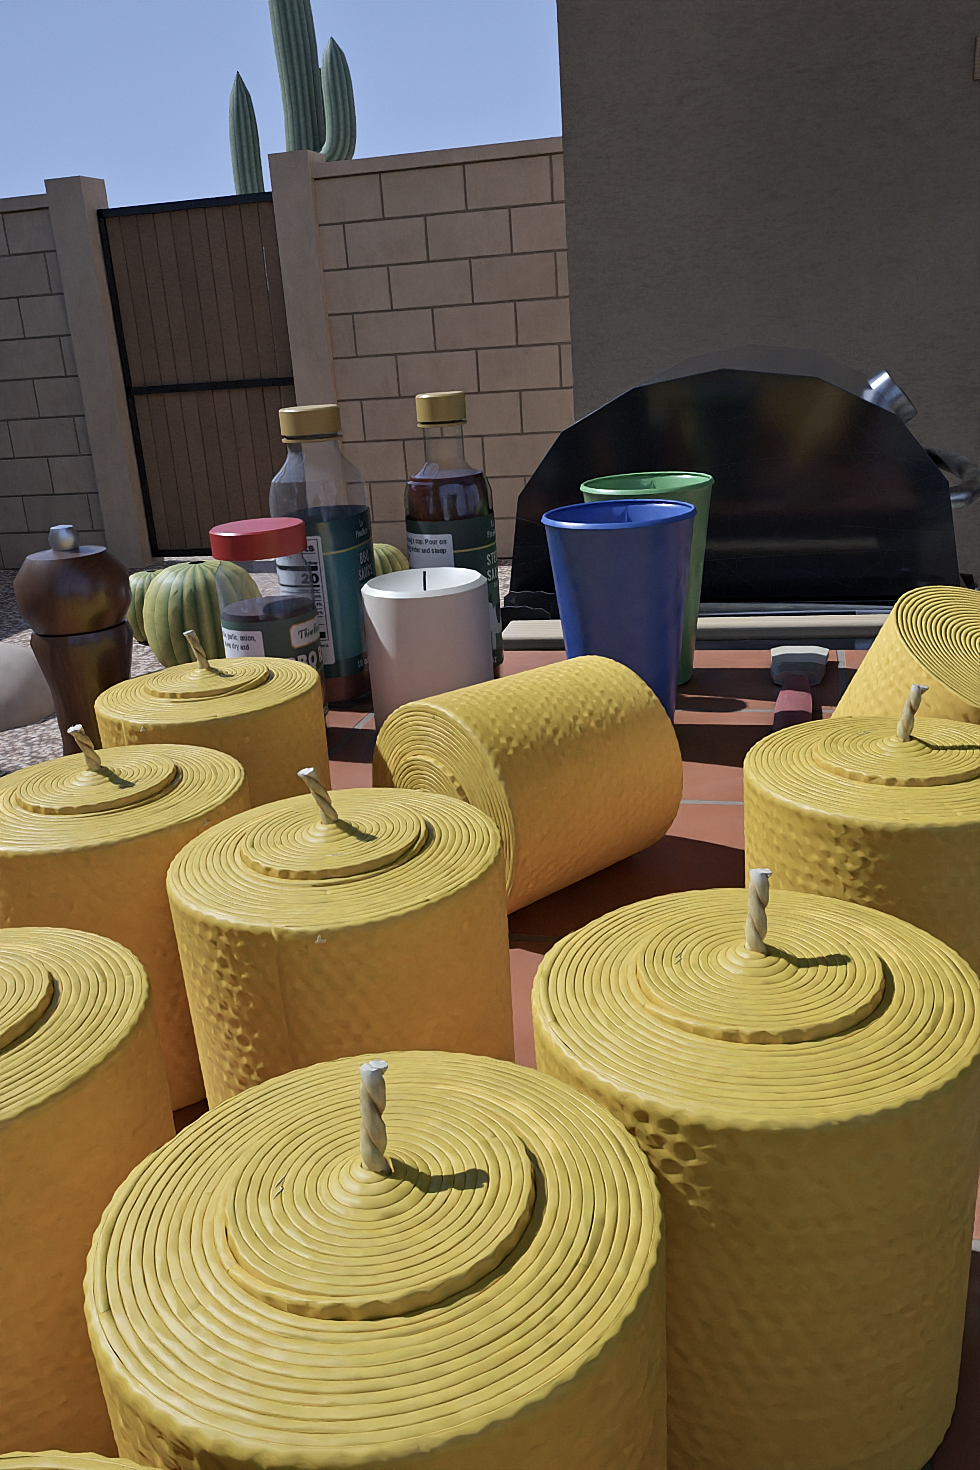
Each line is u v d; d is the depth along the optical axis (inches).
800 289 80.25
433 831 13.78
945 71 74.20
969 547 83.15
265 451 248.05
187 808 15.30
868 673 18.03
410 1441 6.41
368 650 28.42
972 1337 11.60
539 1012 10.21
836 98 76.07
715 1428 9.79
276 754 19.61
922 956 10.52
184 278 239.92
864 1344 9.41
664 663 26.87
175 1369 6.94
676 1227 9.23
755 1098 8.86
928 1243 9.35
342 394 237.32
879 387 54.09
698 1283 9.33
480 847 13.43
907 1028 9.49
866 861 13.66
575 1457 6.94
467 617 27.37
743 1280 9.20
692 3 76.21
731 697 30.89
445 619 27.08
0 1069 9.89
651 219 81.00
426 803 14.70
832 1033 9.43
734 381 44.68
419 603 26.87
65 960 11.58
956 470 56.37
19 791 15.76
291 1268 7.37
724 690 31.49
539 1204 7.91
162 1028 15.48
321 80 525.07
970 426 80.57
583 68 78.93
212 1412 6.66
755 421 44.98
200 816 15.10
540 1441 6.68
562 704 19.76
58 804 15.22
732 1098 8.89
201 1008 13.15
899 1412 9.85
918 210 77.06
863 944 10.49
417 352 231.27
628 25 77.47
